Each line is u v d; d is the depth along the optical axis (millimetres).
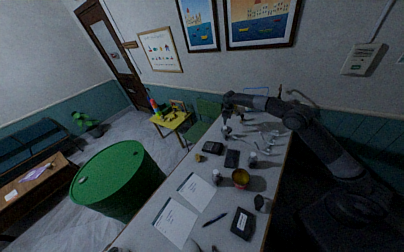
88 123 2750
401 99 833
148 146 2482
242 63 1248
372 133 1022
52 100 2536
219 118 1245
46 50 2333
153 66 2030
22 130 2275
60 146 2784
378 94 876
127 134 2907
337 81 950
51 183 2013
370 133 1029
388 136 980
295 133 1395
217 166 863
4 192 1692
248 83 1342
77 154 2704
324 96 1051
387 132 968
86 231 1560
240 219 613
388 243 385
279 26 931
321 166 1474
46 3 2213
